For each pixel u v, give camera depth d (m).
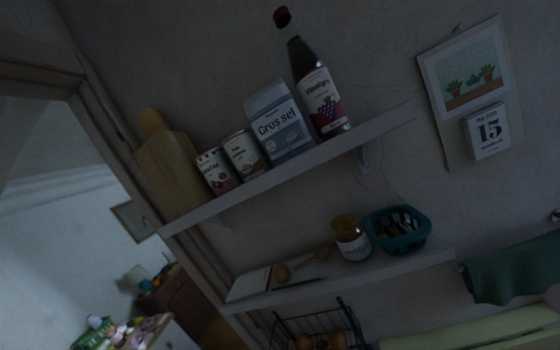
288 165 0.283
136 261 2.080
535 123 0.305
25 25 0.311
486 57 0.284
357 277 0.333
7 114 0.532
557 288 0.404
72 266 1.541
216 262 0.542
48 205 1.549
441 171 0.368
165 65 0.393
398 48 0.311
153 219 0.489
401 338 0.540
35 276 1.292
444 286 0.460
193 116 0.423
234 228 0.513
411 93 0.332
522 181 0.343
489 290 0.370
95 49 0.406
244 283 0.495
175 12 0.352
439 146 0.353
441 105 0.324
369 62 0.327
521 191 0.350
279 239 0.499
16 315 1.108
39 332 1.177
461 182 0.368
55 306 1.326
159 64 0.394
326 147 0.264
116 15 0.371
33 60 0.300
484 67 0.290
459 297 0.464
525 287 0.352
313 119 0.308
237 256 0.548
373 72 0.332
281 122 0.306
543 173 0.329
